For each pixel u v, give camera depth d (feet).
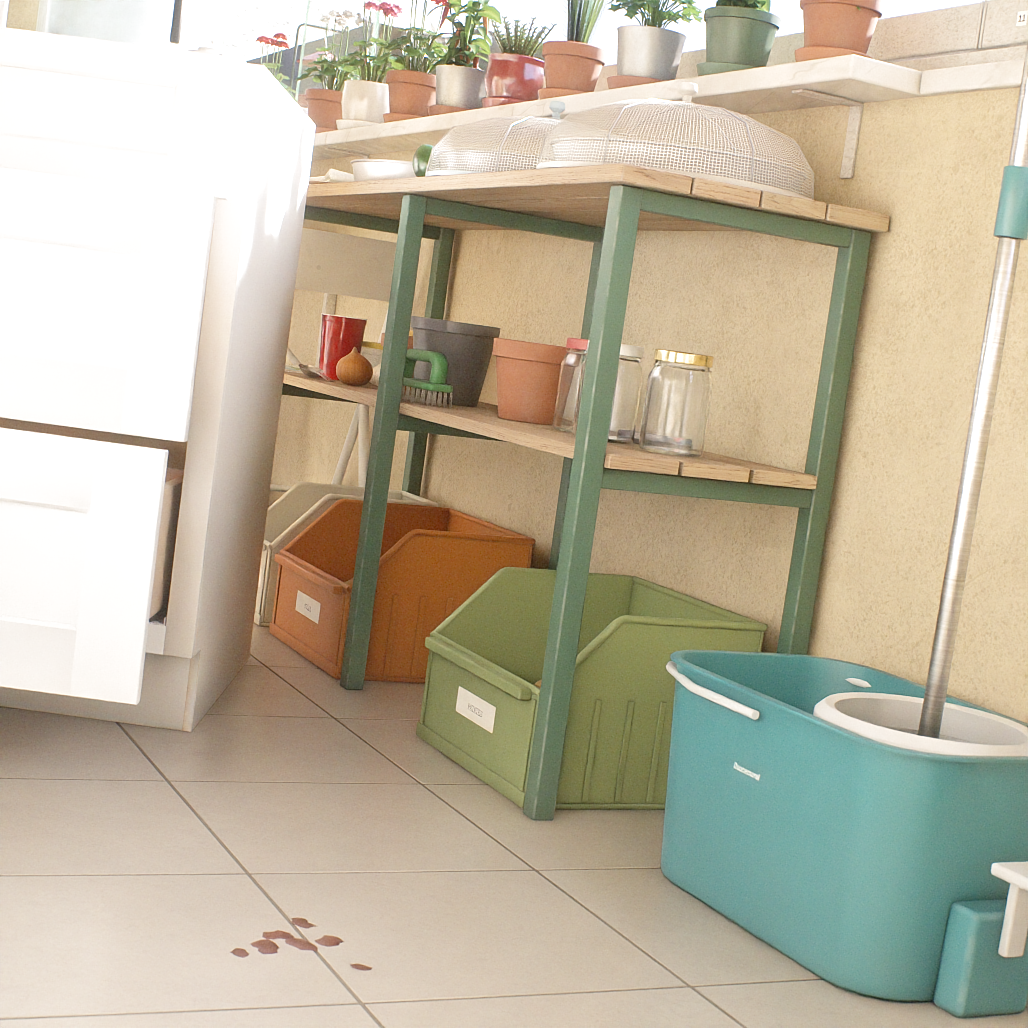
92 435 9.166
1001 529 6.434
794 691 6.770
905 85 6.975
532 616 8.233
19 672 6.289
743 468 7.064
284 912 5.476
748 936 5.851
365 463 11.781
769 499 7.191
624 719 7.207
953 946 5.341
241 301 7.348
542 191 7.502
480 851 6.412
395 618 9.180
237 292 7.205
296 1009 4.714
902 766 5.274
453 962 5.236
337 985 4.927
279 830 6.327
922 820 5.284
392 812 6.766
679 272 8.673
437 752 7.831
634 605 8.421
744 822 5.915
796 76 7.186
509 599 8.166
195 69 6.726
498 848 6.481
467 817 6.850
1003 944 5.298
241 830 6.262
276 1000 4.757
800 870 5.622
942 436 6.777
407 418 8.813
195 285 6.514
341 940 5.288
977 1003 5.323
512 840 6.610
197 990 4.748
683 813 6.260
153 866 5.730
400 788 7.135
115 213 6.485
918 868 5.310
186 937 5.133
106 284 6.542
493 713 7.382
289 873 5.867
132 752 7.110
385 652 9.195
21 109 6.767
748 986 5.369
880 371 7.160
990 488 6.506
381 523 8.826
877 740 5.437
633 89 8.437
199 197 6.481
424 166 8.705
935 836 5.297
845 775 5.428
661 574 8.599
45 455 6.210
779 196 6.905
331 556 10.192
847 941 5.415
